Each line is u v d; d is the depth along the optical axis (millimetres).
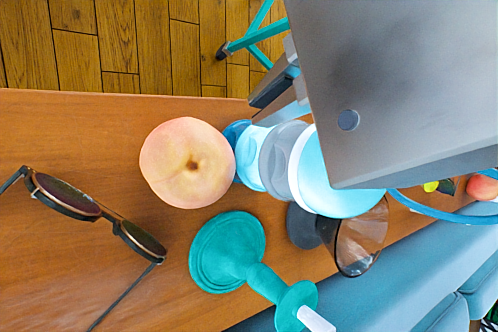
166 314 281
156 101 242
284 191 206
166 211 264
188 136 197
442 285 594
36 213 204
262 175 214
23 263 204
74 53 768
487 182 727
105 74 820
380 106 69
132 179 241
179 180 194
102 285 240
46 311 218
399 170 66
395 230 560
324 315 405
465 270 683
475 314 666
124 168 235
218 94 1053
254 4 1082
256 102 149
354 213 175
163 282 274
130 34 842
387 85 68
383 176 70
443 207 704
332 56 81
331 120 81
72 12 750
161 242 266
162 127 205
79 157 214
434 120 59
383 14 69
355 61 75
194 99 262
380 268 531
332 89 81
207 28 985
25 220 200
